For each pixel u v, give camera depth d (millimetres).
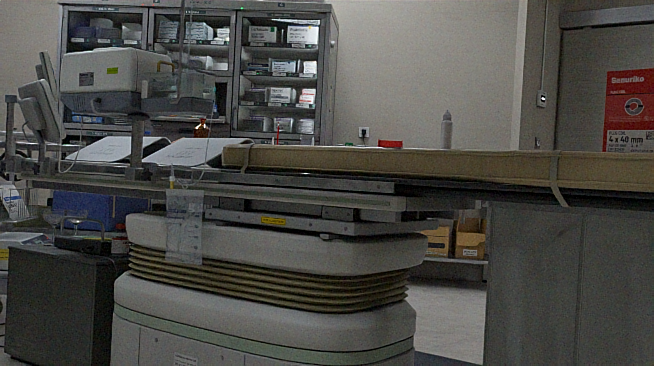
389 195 1695
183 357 1984
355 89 5612
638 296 1822
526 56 5490
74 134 5074
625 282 1859
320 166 1778
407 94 5572
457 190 1607
